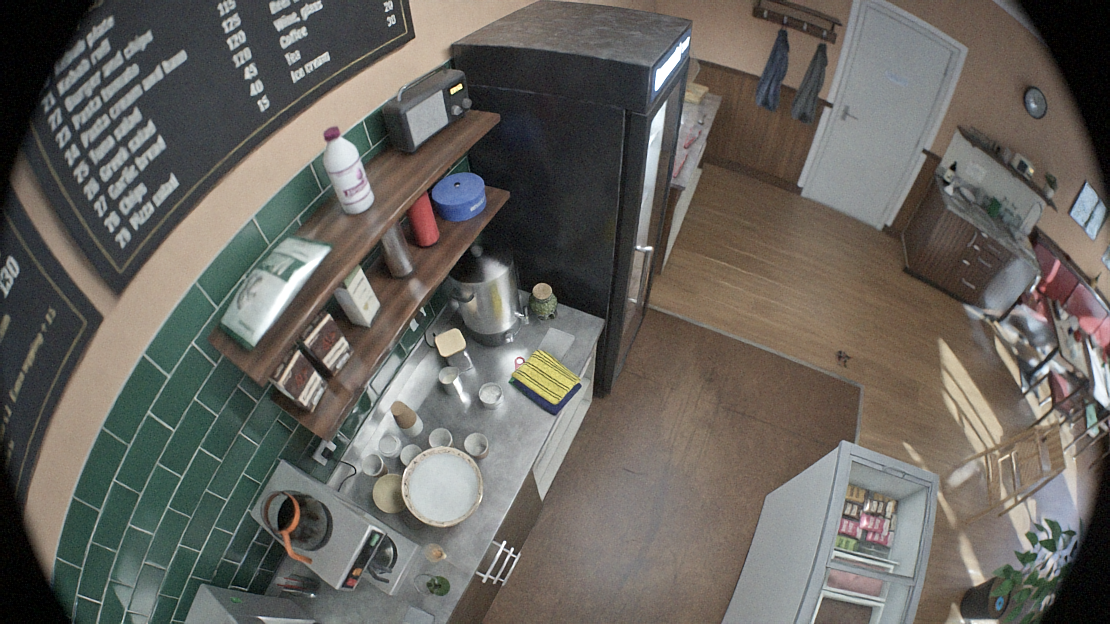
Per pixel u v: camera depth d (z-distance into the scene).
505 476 1.466
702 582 1.966
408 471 1.300
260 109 0.676
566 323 1.812
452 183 1.360
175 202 0.574
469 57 1.153
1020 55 1.229
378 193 0.999
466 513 1.231
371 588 1.229
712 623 1.829
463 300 1.460
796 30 2.467
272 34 0.602
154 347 0.638
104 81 0.307
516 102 1.236
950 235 2.526
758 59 2.845
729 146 3.651
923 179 2.755
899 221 3.214
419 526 1.364
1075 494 1.542
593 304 1.894
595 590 1.984
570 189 1.440
